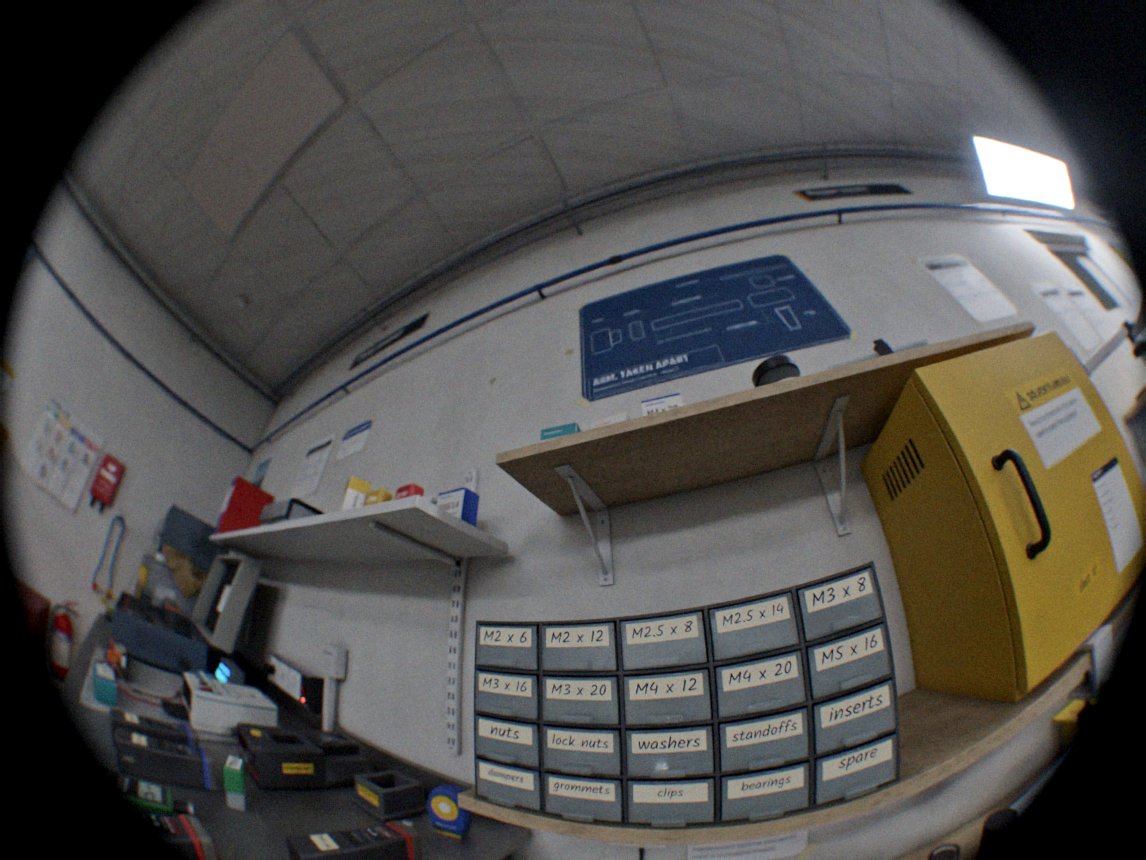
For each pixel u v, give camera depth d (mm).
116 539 685
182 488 1266
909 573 306
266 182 904
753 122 919
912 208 642
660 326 816
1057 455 116
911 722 161
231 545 894
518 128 1009
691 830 134
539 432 781
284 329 1706
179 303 1249
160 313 1109
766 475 527
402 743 469
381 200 1191
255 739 242
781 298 714
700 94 854
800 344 627
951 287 499
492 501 727
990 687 100
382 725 505
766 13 456
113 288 658
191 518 1014
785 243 822
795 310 678
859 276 650
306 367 1860
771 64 663
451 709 479
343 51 529
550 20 603
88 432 570
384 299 1540
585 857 261
